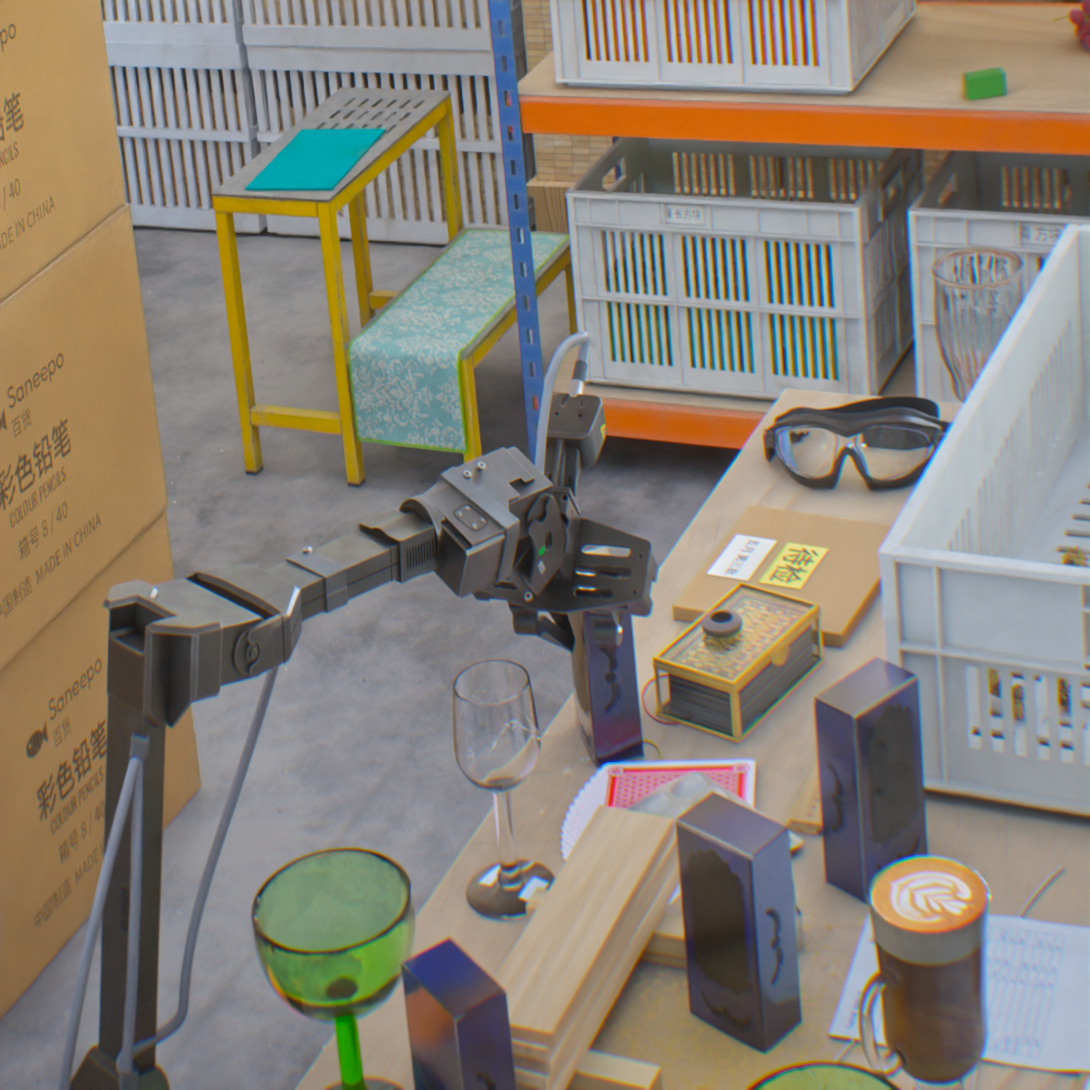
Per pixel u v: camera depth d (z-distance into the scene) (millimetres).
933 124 4130
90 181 3646
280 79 5763
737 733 2177
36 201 3535
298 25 5698
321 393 5113
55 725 3613
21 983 3564
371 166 4735
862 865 1956
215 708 4145
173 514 4759
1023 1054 1791
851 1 4236
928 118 4132
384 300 5179
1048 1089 1759
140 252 5927
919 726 1970
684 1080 1824
